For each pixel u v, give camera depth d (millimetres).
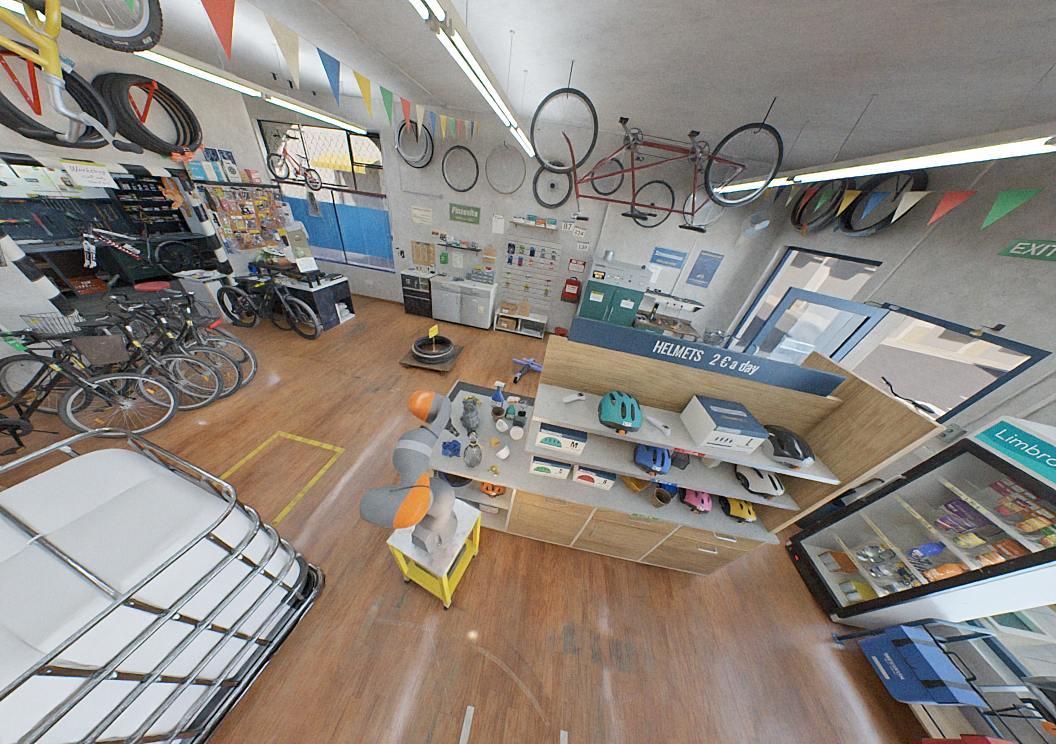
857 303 2333
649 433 1329
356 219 4849
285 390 3048
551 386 1546
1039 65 1128
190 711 1013
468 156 3938
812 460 1195
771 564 2188
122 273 4499
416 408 1002
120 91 2340
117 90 2341
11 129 2032
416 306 5162
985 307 1741
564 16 1507
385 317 5063
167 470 1138
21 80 2033
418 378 3650
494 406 2123
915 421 1017
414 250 4915
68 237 4027
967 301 1832
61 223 3933
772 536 1524
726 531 1515
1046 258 1524
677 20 1375
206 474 1050
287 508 1994
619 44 1671
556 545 2104
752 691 1510
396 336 4517
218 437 2390
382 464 2467
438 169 4100
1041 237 1557
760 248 3971
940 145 1211
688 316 4787
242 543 1045
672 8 1303
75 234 4045
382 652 1442
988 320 1717
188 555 890
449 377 3779
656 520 1609
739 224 3846
